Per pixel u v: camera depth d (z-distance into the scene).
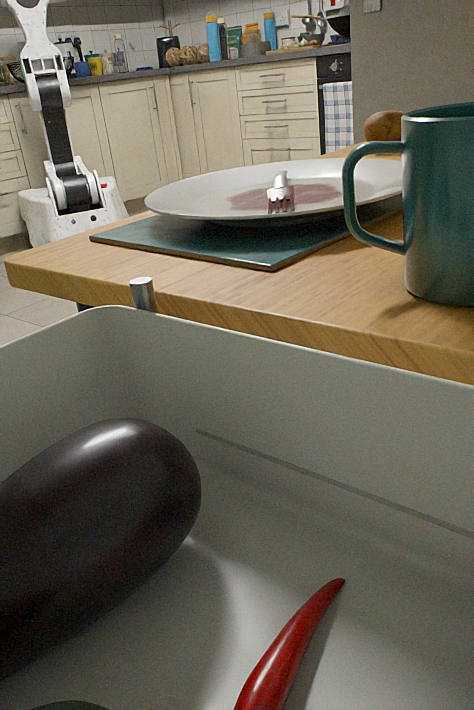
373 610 0.274
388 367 0.266
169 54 4.017
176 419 0.384
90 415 0.394
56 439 0.377
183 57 3.952
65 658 0.268
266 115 3.722
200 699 0.244
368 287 0.373
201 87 3.962
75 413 0.384
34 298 2.834
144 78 3.913
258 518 0.337
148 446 0.283
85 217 3.041
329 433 0.302
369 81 1.325
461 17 1.150
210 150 4.121
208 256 0.458
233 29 4.248
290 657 0.242
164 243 0.504
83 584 0.251
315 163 0.673
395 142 0.329
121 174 3.922
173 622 0.280
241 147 3.938
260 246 0.464
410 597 0.278
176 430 0.388
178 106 4.150
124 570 0.263
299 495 0.336
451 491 0.268
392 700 0.235
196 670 0.256
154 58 4.670
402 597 0.278
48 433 0.371
